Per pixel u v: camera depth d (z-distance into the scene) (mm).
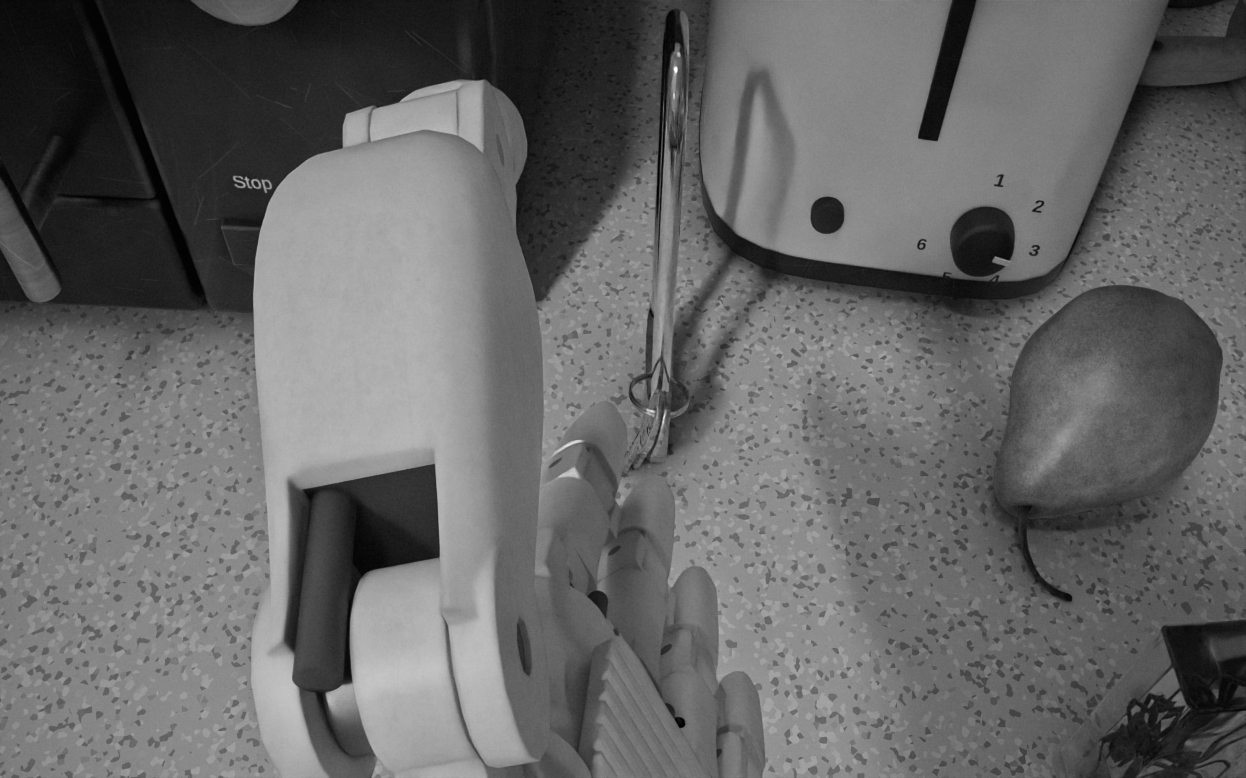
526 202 446
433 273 74
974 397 406
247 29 296
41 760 315
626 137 470
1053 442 351
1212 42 484
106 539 355
